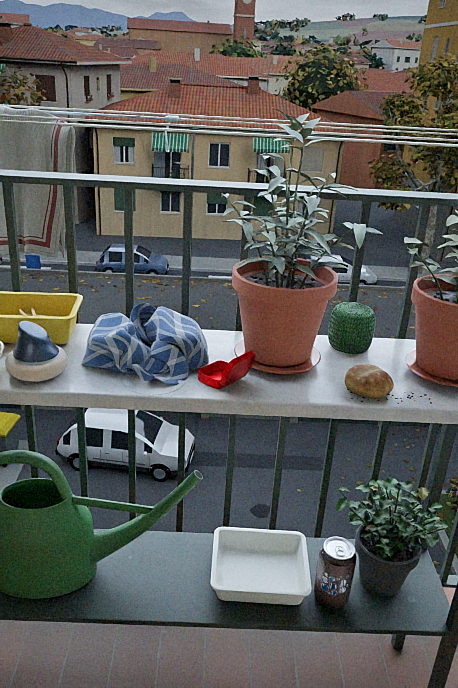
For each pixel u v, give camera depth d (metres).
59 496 1.174
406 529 1.090
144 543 1.252
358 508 1.116
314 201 0.868
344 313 1.017
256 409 0.888
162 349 0.936
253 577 1.180
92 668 1.323
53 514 1.069
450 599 1.546
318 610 1.123
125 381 0.914
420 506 1.113
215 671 1.331
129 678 1.306
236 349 0.996
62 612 1.090
